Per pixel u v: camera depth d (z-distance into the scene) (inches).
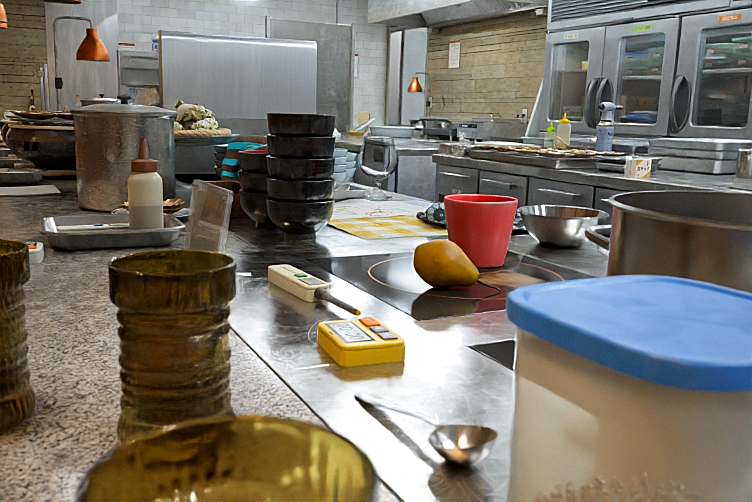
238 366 24.30
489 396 22.32
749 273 19.41
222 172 74.41
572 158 109.02
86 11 253.31
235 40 83.05
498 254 40.70
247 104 84.98
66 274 36.62
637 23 187.16
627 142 136.02
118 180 57.21
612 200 23.82
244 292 34.05
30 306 30.71
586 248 47.99
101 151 56.78
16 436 18.77
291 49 86.09
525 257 44.30
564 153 109.95
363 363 24.73
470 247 40.37
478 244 40.19
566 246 47.55
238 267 39.33
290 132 45.79
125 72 110.95
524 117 282.40
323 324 26.82
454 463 17.67
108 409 20.59
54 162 81.92
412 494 16.47
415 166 158.51
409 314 31.11
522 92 283.09
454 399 22.01
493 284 37.02
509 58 289.05
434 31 331.68
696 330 12.02
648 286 15.08
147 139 57.60
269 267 36.31
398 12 299.50
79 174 58.44
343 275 38.08
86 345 25.97
